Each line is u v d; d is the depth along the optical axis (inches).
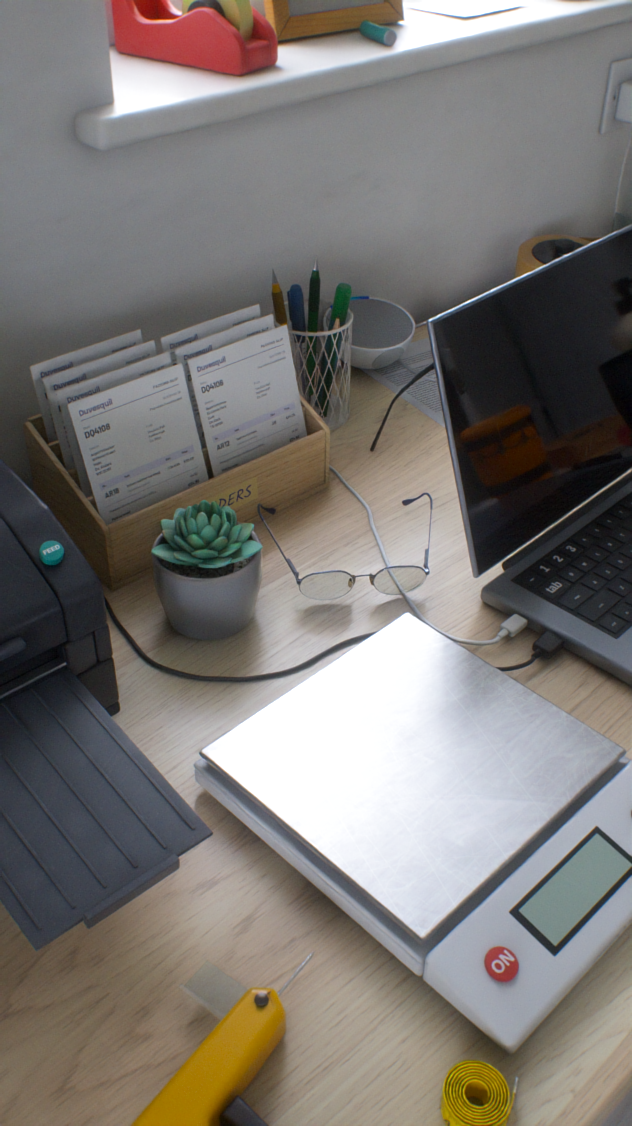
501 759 27.29
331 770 26.94
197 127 36.06
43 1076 22.13
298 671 31.68
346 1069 22.31
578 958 23.60
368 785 26.57
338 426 42.68
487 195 50.59
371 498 38.81
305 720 28.29
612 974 24.08
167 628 33.12
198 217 39.40
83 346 38.46
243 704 30.59
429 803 26.15
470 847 25.14
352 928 24.93
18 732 26.15
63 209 35.40
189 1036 22.84
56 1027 22.96
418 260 49.25
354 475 39.99
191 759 28.94
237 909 25.30
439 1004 23.47
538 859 25.14
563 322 34.80
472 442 32.63
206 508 31.72
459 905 23.92
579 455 36.57
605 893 24.75
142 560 34.73
